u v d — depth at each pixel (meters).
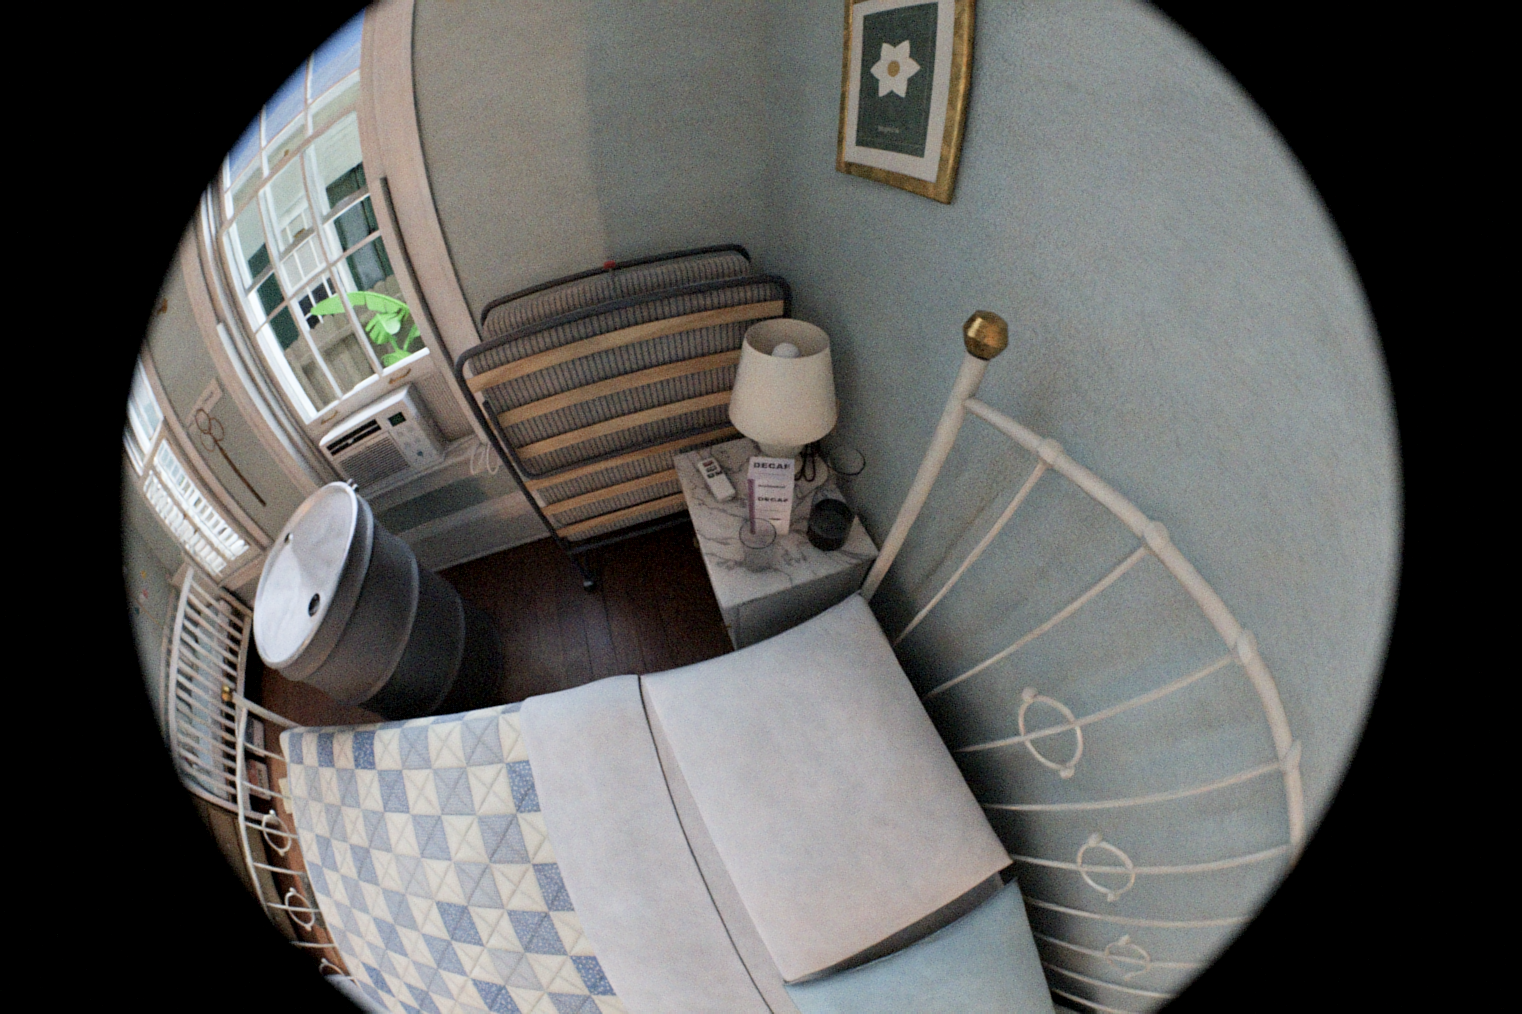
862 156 0.498
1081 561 0.409
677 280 0.910
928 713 0.913
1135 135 0.123
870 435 0.871
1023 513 0.500
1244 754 0.127
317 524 0.681
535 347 0.730
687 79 0.576
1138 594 0.322
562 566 1.585
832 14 0.314
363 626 0.645
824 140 0.583
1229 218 0.084
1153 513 0.291
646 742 0.648
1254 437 0.149
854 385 0.869
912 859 0.414
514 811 0.523
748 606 0.881
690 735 0.565
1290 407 0.098
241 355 0.372
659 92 0.588
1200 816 0.157
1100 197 0.212
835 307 0.828
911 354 0.642
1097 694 0.390
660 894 0.460
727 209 0.937
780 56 0.520
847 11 0.272
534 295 0.924
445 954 0.227
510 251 0.789
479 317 0.889
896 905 0.373
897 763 0.512
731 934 0.418
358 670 0.625
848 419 0.948
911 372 0.661
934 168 0.385
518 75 0.395
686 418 1.056
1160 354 0.234
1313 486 0.083
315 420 0.791
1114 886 0.257
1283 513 0.124
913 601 0.879
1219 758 0.164
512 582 1.525
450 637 1.016
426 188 0.508
